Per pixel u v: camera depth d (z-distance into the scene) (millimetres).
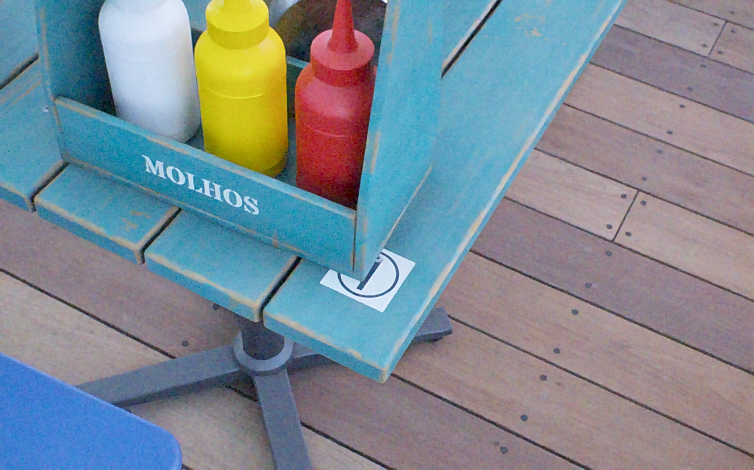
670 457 1479
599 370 1569
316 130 676
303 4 747
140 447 933
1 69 843
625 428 1506
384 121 624
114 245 742
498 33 906
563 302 1649
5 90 827
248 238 741
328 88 660
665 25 2123
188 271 720
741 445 1498
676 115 1948
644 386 1555
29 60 854
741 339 1620
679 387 1557
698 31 2116
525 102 849
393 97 623
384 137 637
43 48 702
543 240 1731
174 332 1575
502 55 887
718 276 1700
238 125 712
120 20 698
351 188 715
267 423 1432
